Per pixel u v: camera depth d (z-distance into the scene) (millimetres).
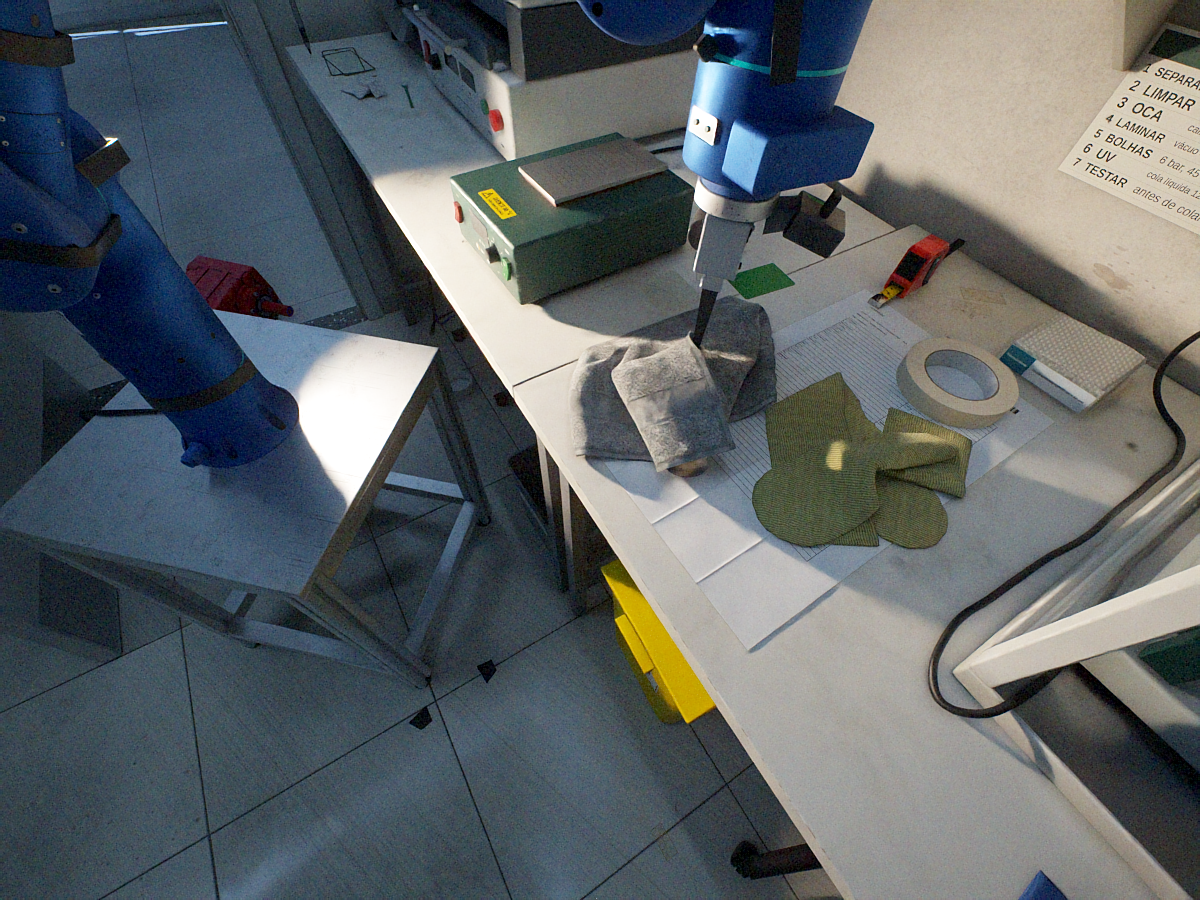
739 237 404
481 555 1314
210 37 3353
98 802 996
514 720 1097
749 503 500
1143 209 580
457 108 958
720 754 1071
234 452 729
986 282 718
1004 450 546
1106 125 574
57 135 396
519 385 583
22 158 383
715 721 1106
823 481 509
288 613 1215
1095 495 517
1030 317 676
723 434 487
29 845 956
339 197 1484
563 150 718
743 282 703
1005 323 668
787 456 530
